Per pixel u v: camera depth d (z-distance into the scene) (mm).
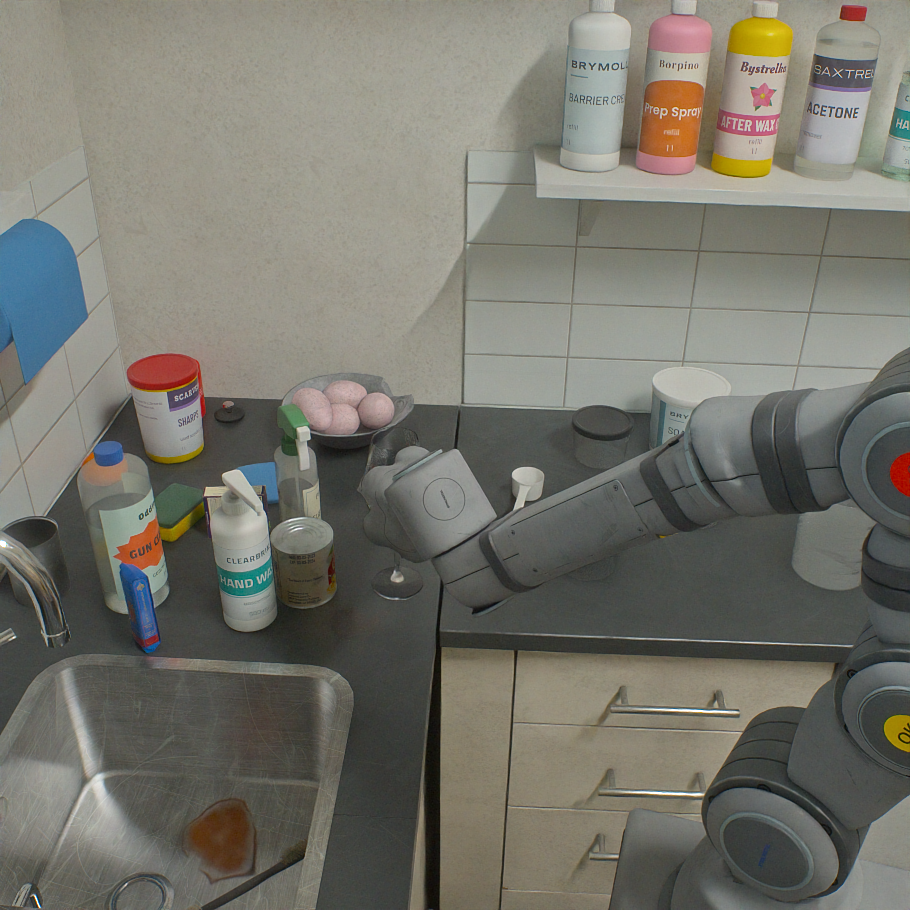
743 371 1677
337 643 1202
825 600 1284
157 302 1673
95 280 1586
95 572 1314
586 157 1355
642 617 1251
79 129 1517
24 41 1323
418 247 1599
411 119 1491
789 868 724
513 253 1587
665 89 1304
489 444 1620
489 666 1281
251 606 1195
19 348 1080
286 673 1153
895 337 1628
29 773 1086
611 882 1513
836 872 714
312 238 1599
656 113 1326
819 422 600
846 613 1261
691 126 1332
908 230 1531
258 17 1422
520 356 1684
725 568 1341
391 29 1423
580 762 1370
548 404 1730
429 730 1539
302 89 1474
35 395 1392
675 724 1321
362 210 1570
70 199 1478
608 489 721
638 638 1218
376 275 1628
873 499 575
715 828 763
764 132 1326
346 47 1439
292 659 1177
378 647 1197
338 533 1400
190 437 1545
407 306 1655
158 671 1159
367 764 1040
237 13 1421
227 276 1642
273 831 1170
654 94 1317
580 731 1337
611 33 1269
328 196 1561
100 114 1508
